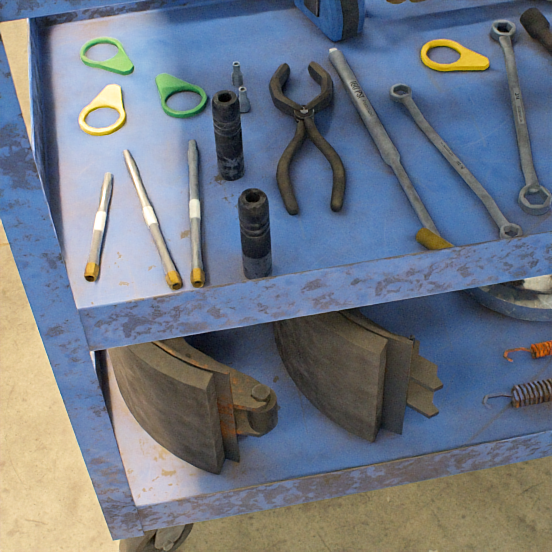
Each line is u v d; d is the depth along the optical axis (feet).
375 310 4.426
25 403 4.721
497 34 3.716
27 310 5.049
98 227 3.206
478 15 3.834
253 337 4.363
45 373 4.819
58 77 3.700
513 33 3.715
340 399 3.937
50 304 2.764
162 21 3.874
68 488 4.448
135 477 3.979
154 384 3.679
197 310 2.913
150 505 3.704
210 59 3.726
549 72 3.626
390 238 3.179
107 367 4.296
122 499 3.611
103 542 4.288
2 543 4.297
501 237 3.148
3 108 2.245
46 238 2.573
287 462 3.996
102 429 3.257
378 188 3.308
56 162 3.434
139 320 2.902
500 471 4.423
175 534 4.102
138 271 3.135
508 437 4.024
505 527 4.262
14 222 2.512
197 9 3.911
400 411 3.931
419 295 3.042
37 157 3.254
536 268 3.044
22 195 2.450
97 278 3.124
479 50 3.709
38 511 4.385
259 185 3.334
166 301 2.860
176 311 2.900
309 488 3.813
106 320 2.876
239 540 4.275
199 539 4.284
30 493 4.438
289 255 3.152
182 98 3.603
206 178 3.362
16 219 2.505
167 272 3.090
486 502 4.336
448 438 4.033
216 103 3.123
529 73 3.625
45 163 3.429
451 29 3.787
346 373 3.781
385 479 3.866
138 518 3.735
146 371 3.649
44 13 2.097
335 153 3.349
